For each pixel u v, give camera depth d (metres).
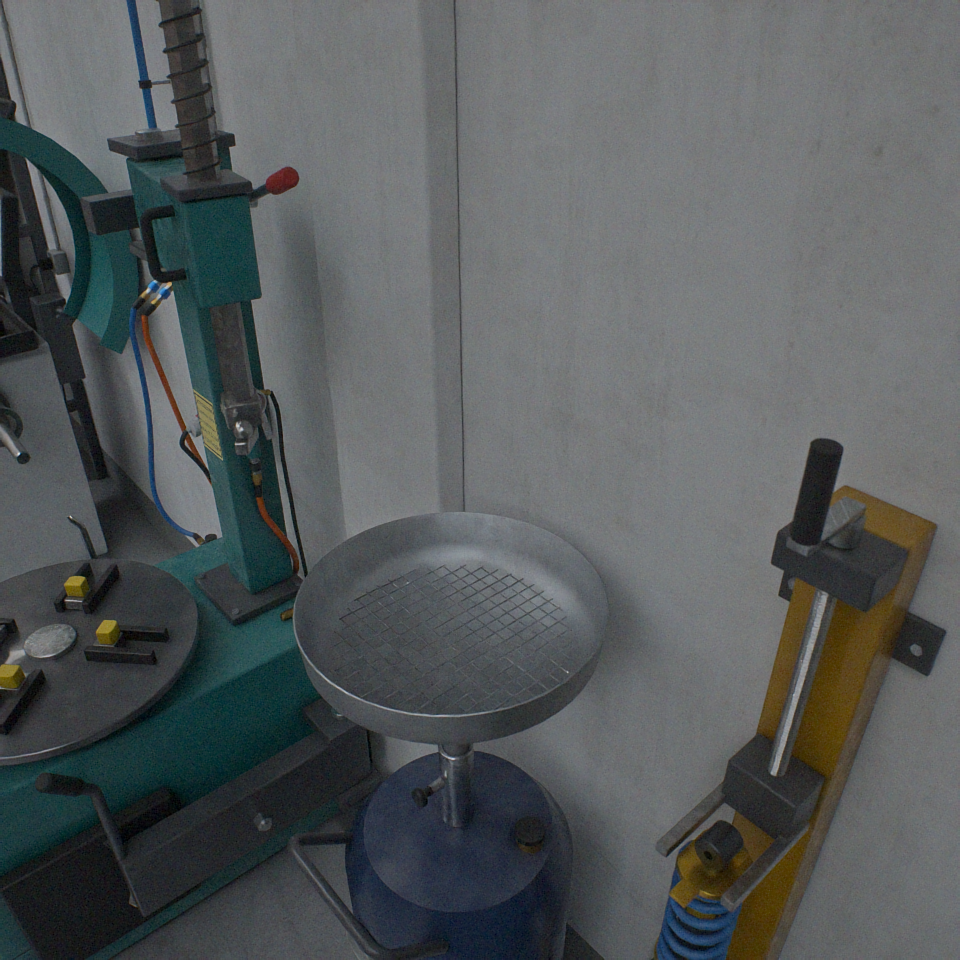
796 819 0.890
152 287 1.908
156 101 1.817
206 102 1.047
